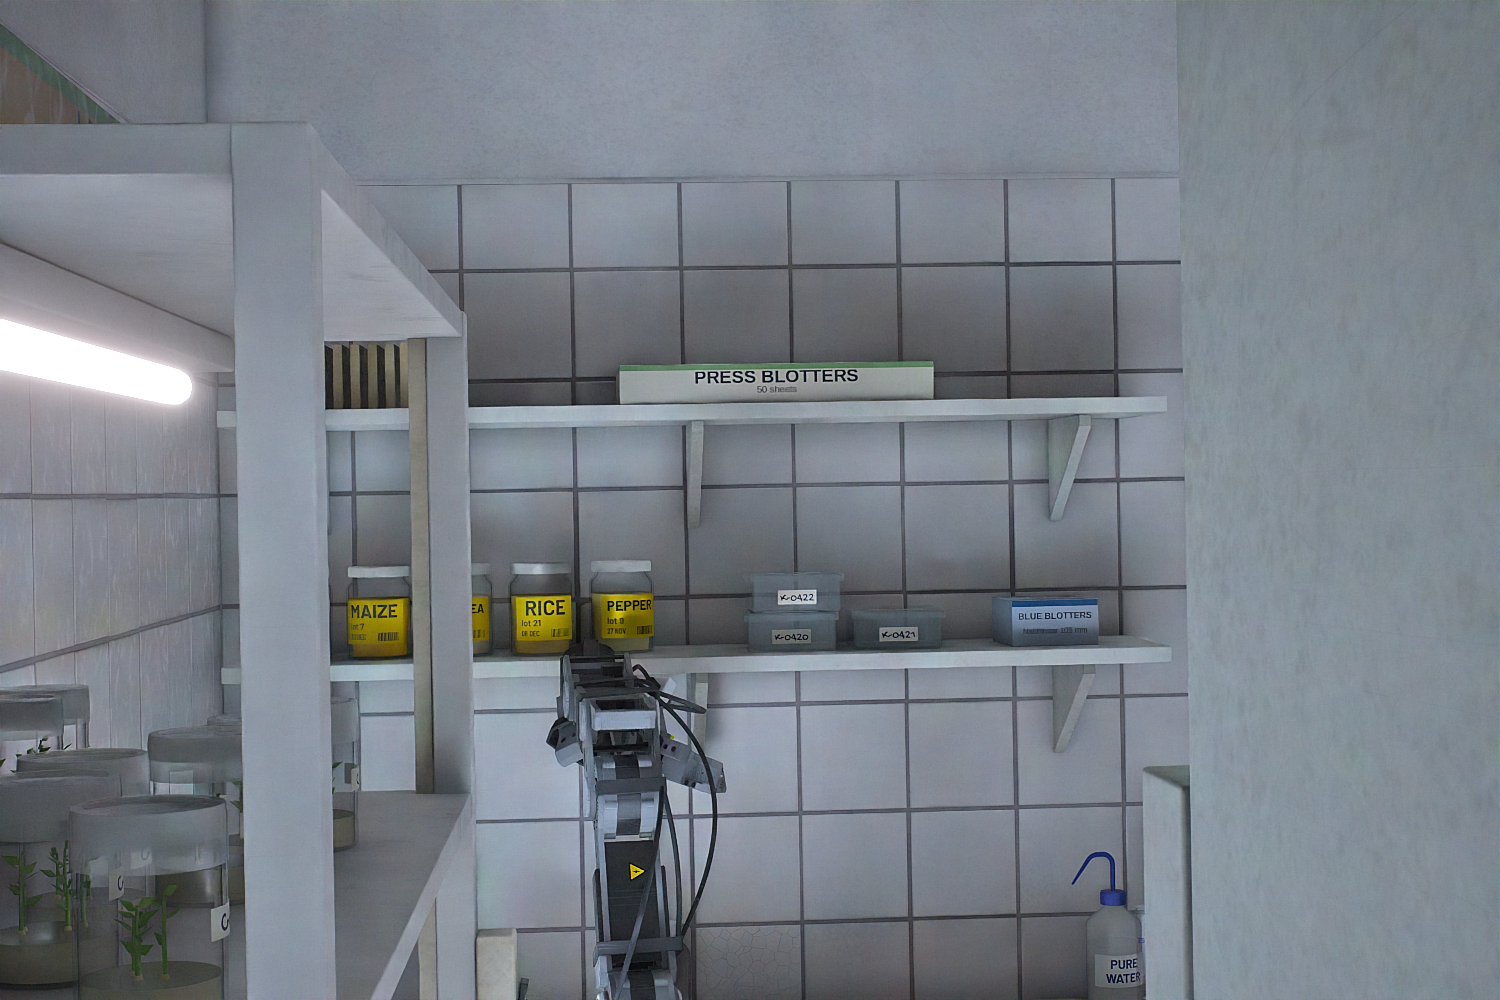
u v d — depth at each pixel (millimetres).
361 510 3023
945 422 3070
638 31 3053
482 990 1704
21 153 836
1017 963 3077
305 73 3026
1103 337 3083
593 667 2594
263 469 839
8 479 1962
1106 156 3091
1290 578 441
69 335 1281
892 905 3066
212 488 2961
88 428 2264
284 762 839
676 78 3056
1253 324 463
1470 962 351
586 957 3041
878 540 3065
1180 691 3090
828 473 3061
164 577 2632
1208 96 495
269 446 839
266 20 3023
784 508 3057
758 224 3055
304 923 840
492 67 3041
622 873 2286
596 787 2290
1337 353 410
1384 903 390
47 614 2089
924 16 3076
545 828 3037
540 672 2798
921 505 3068
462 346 1708
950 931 3070
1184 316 519
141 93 2592
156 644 2581
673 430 3048
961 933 3071
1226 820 491
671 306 3048
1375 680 393
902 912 3067
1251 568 468
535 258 3037
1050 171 3087
